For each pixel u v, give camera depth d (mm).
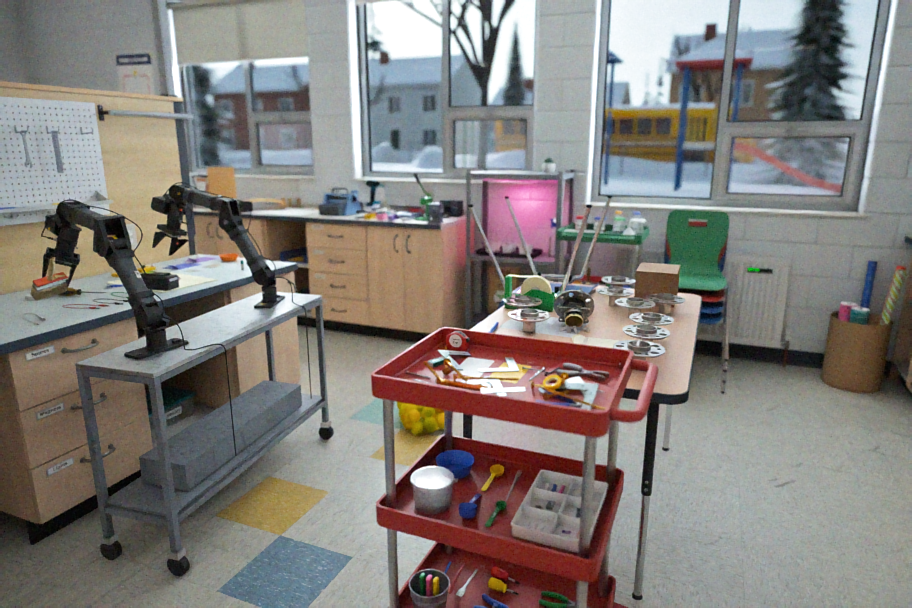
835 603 1852
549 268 4349
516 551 1356
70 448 2131
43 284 2040
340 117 4731
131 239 2966
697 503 2369
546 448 2797
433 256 4022
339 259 4320
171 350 1987
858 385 3425
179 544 1946
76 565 2013
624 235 3495
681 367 1793
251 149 5291
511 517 1518
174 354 1949
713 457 2719
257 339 2970
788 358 3864
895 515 2294
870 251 3563
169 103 3140
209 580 1945
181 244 2577
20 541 2134
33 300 2384
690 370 1770
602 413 1208
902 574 1978
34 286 2039
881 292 3588
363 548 2101
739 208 3846
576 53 3948
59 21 5658
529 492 1565
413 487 1651
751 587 1918
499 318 2298
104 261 2890
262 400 2533
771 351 3894
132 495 2025
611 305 2471
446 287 4111
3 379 1950
